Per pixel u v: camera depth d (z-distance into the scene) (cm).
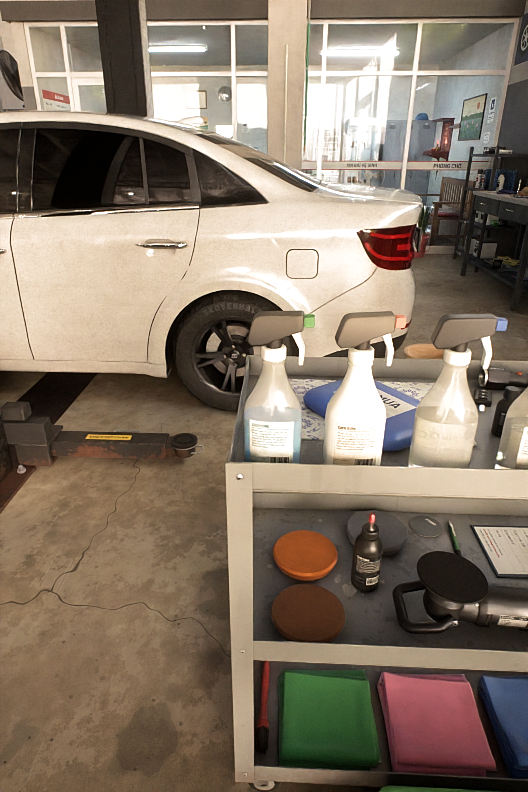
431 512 125.4
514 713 113.1
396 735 109.9
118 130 241.5
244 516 75.8
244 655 88.4
